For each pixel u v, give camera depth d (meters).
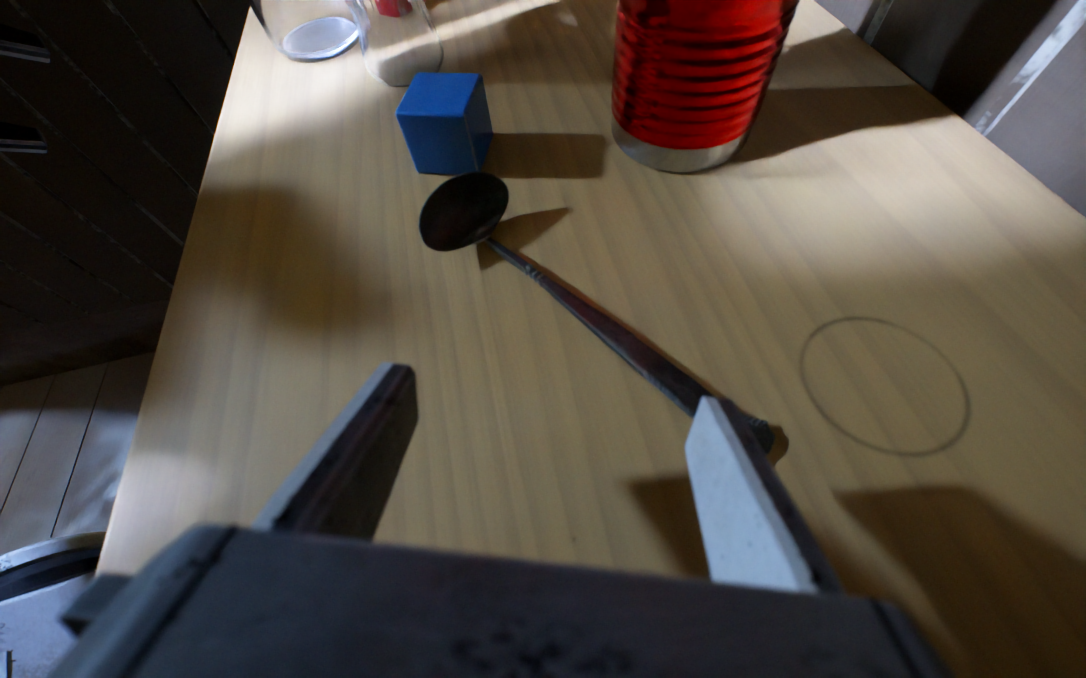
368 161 0.251
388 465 0.105
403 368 0.116
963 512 0.138
